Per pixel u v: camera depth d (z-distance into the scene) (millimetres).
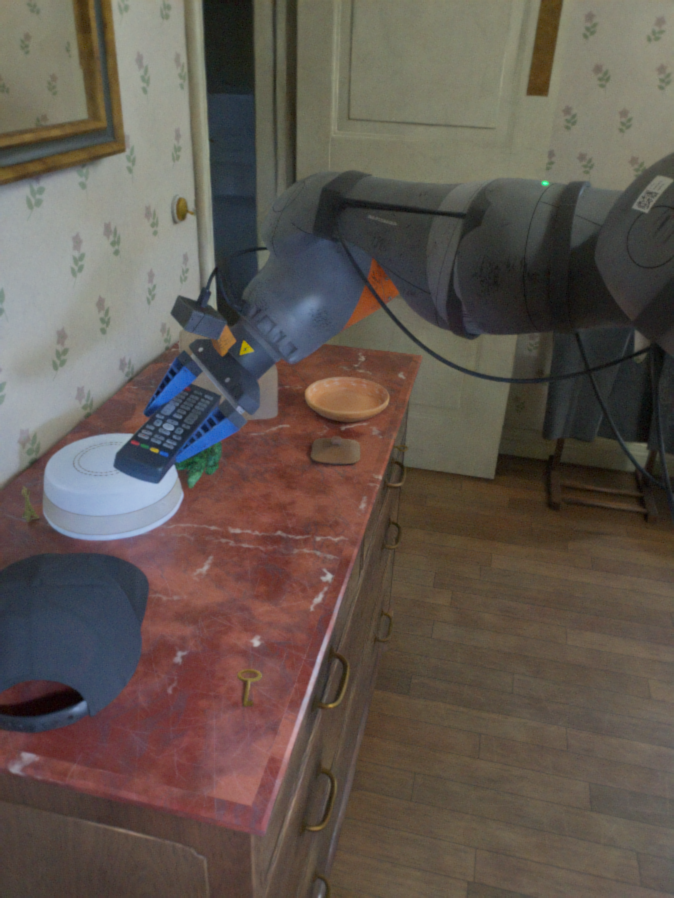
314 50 2263
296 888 1013
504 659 2024
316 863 1194
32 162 1041
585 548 2486
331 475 1166
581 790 1676
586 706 1890
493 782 1686
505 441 3009
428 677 1957
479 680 1954
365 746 1759
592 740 1798
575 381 2455
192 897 757
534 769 1720
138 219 1444
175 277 1650
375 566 1453
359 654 1391
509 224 581
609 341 2361
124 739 719
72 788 681
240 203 3869
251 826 647
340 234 672
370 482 1153
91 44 1154
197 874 734
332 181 689
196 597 903
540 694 1920
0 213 1044
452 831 1578
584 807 1639
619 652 2064
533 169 2287
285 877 908
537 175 2293
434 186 663
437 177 2362
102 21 1167
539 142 2247
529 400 2921
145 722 738
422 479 2840
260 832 647
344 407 1360
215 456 1147
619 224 467
